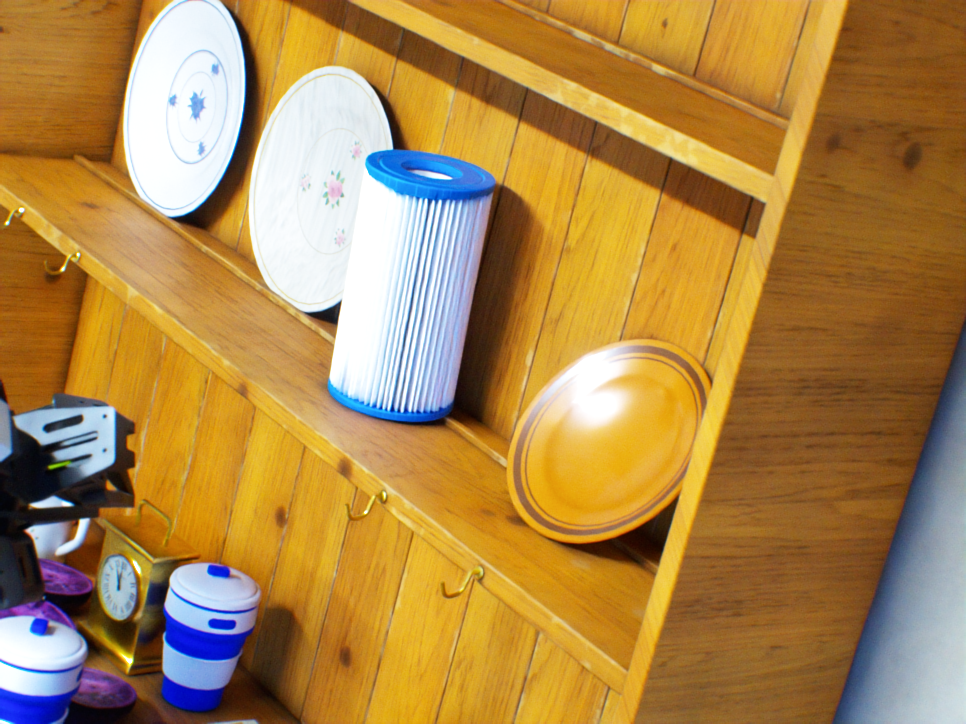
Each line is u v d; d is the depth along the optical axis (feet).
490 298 6.085
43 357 7.988
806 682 5.006
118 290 6.550
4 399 5.720
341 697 6.637
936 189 4.606
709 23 5.417
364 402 5.907
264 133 6.858
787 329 4.504
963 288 4.786
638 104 4.835
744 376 4.483
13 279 7.792
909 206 4.577
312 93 6.696
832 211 4.445
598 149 5.732
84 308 7.970
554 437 5.580
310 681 6.773
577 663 5.773
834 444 4.735
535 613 4.985
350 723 6.598
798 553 4.808
